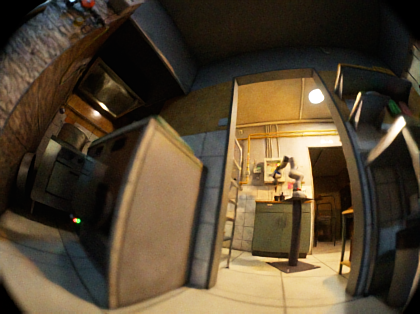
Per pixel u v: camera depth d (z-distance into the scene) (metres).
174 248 0.682
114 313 0.254
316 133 2.505
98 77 1.662
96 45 0.768
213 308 0.482
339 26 0.743
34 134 0.673
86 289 0.302
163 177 0.655
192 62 1.826
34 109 0.409
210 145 1.190
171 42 1.343
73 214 0.720
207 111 1.404
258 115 2.958
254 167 2.768
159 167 0.633
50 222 0.715
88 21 0.352
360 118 0.662
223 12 1.138
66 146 0.970
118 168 0.552
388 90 0.490
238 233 2.390
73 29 0.292
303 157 2.453
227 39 1.535
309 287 0.629
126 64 1.658
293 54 1.319
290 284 0.750
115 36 0.928
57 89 0.688
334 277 0.668
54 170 0.851
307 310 0.363
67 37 0.288
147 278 0.479
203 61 1.950
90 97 1.801
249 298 0.599
